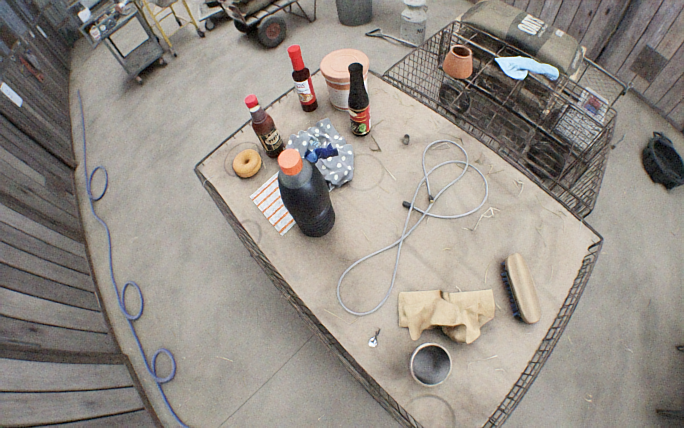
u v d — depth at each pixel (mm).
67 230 1556
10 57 1586
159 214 1746
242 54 2522
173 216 1723
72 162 2102
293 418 1128
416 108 871
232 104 2163
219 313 1400
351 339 586
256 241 718
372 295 626
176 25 3279
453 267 633
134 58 2668
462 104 1680
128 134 2228
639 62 1617
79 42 4422
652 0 1193
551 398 1007
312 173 507
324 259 678
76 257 1482
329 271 663
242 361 1273
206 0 2827
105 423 789
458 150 781
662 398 819
